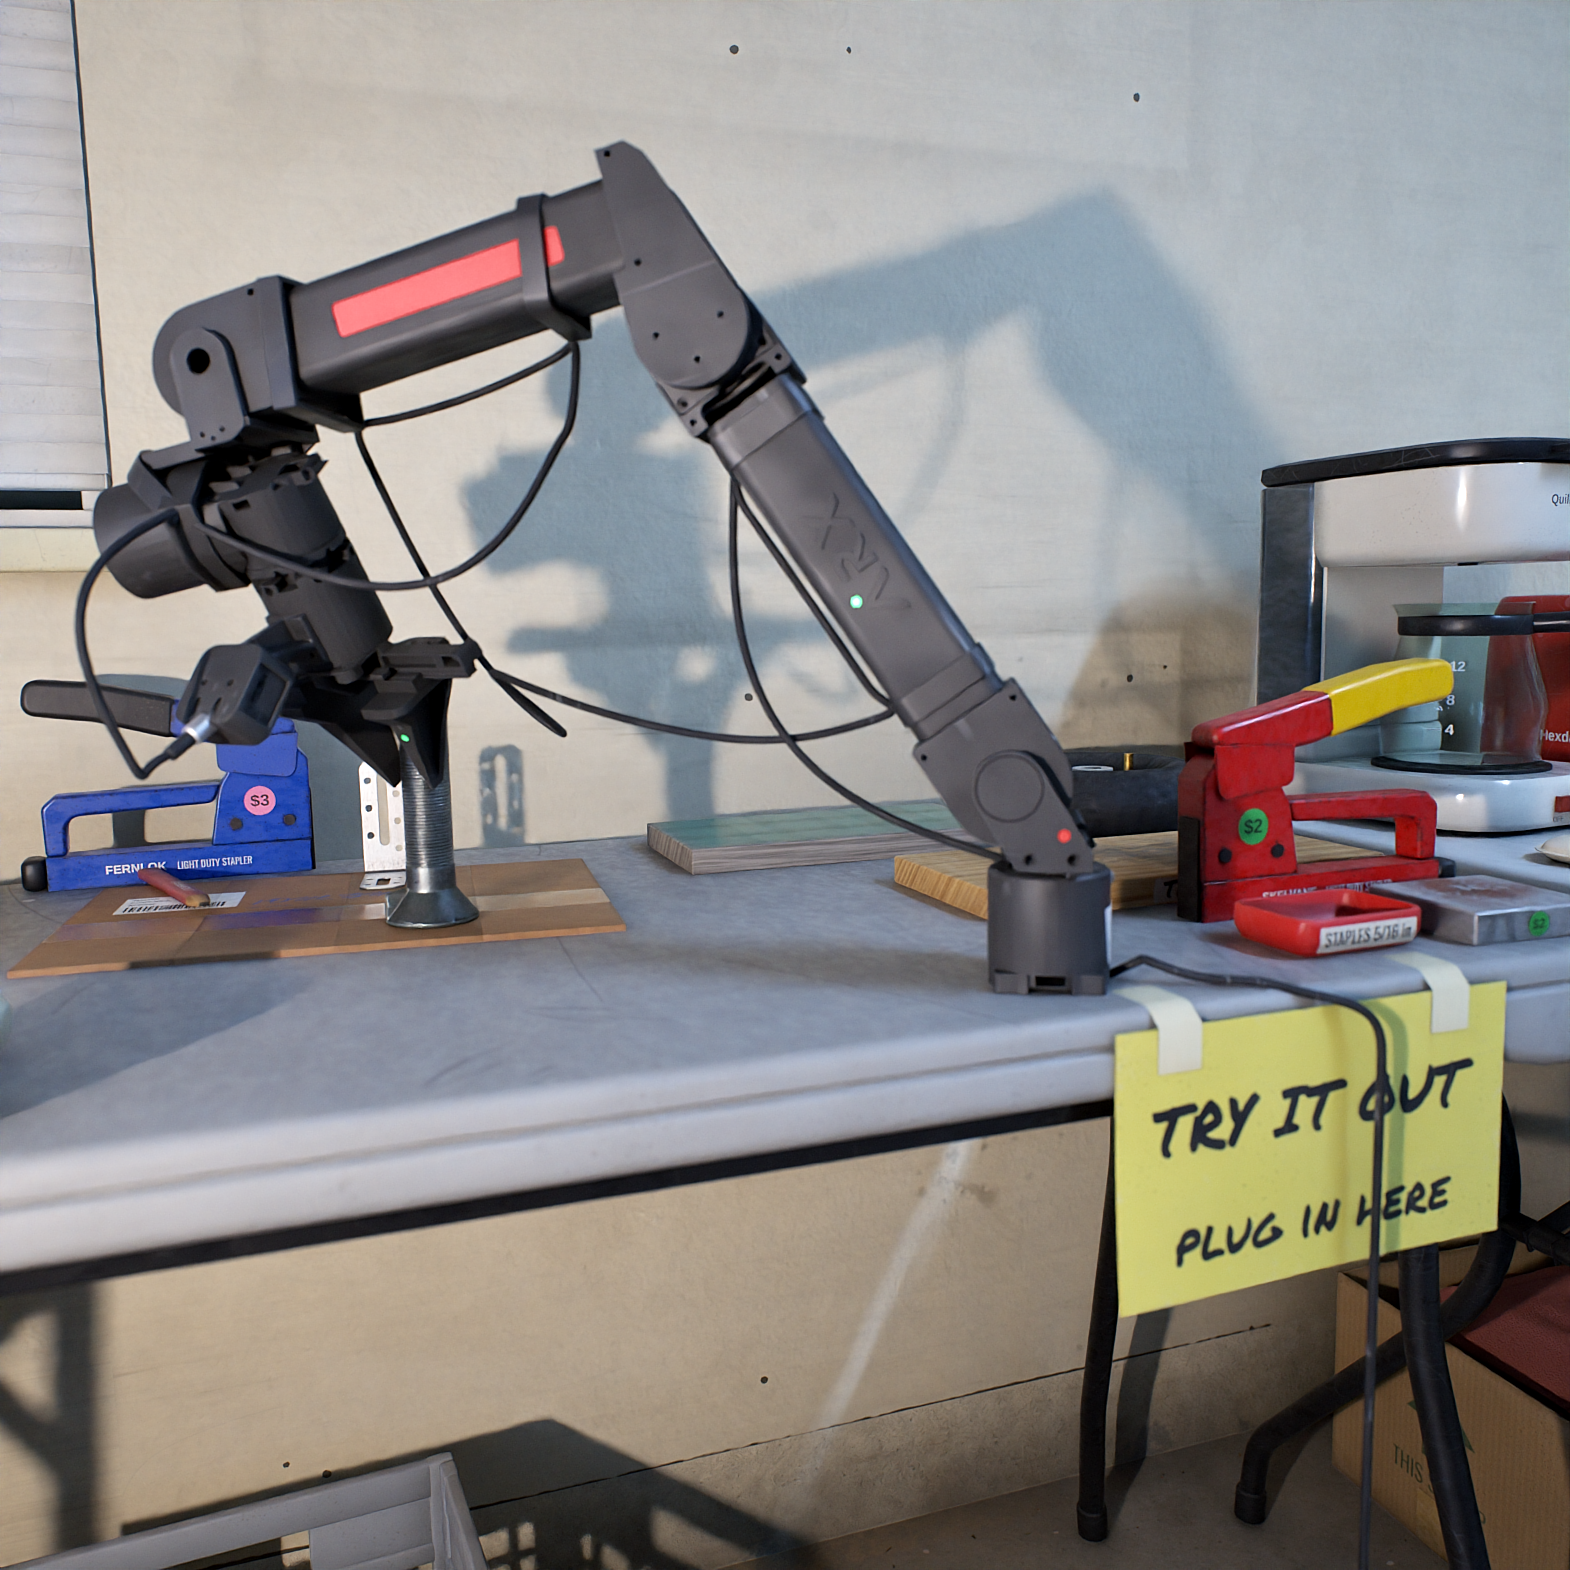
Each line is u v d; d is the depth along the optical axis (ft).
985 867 2.957
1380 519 3.687
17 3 3.424
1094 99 4.265
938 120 4.102
